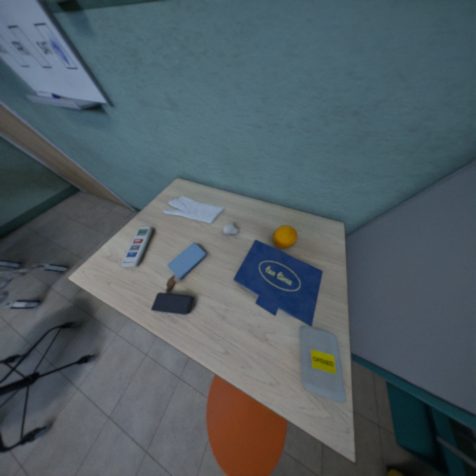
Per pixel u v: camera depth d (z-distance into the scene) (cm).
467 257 19.7
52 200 152.8
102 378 75.5
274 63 22.5
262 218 46.8
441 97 19.1
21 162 127.5
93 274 36.7
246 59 23.3
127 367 77.9
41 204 146.5
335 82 21.7
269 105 27.4
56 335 80.4
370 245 37.8
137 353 81.3
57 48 33.4
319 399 23.4
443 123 20.9
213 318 30.4
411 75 18.6
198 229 44.6
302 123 27.7
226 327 29.5
